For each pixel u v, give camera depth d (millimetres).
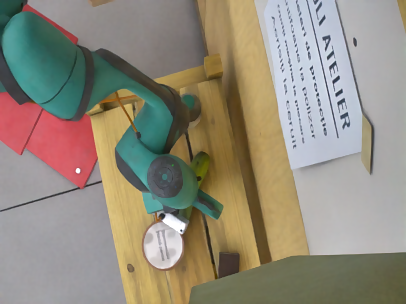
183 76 1250
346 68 411
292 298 263
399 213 359
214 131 1218
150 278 1191
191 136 1218
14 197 1964
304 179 675
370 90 371
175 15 2021
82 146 1967
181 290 1188
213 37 1582
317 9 455
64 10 2025
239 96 1222
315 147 551
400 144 335
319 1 443
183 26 2017
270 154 926
